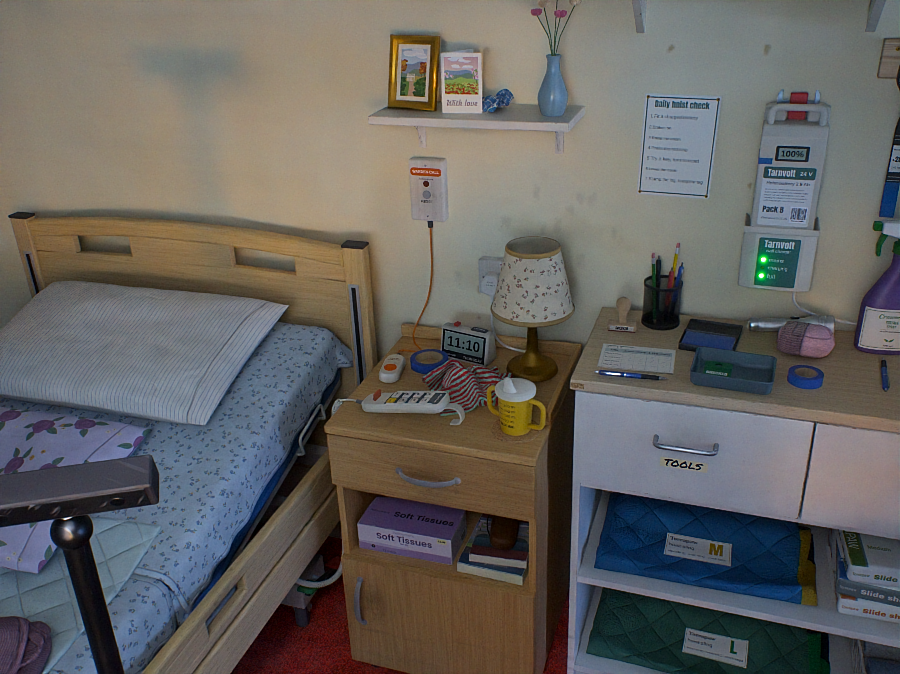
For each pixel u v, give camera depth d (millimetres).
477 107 1803
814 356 1715
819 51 1658
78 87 2241
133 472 597
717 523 1980
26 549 1566
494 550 1908
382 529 1956
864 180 1729
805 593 1810
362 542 1992
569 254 1997
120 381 1877
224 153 2183
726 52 1710
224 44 2055
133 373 1886
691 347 1777
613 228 1937
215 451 1816
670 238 1904
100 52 2175
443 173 1983
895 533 1616
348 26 1937
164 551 1625
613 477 1765
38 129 2340
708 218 1859
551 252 1829
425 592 1937
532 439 1739
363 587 1995
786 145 1669
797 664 2000
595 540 2032
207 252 2196
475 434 1768
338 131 2054
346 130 2046
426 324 2204
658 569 1880
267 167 2159
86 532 608
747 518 1984
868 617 1782
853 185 1739
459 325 2054
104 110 2245
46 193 2426
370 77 1971
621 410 1693
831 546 1933
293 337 2087
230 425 1870
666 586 1888
